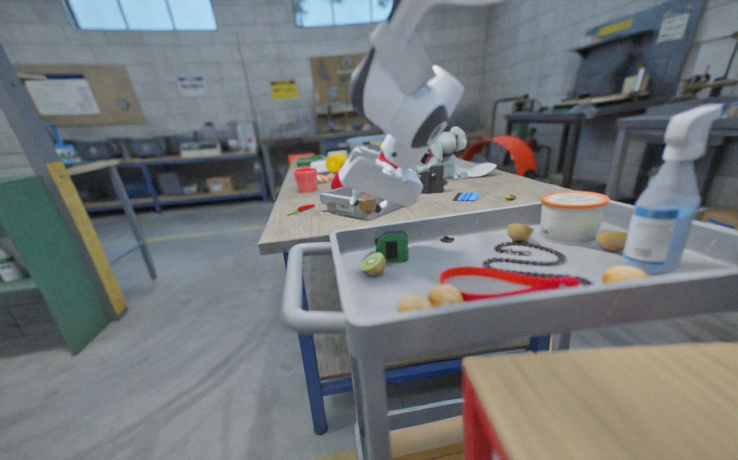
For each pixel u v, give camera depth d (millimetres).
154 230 3941
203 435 1337
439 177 1237
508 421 366
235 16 4584
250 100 4928
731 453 335
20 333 2131
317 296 1788
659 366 426
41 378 1769
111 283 2146
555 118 2828
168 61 4664
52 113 4711
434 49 5028
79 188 5071
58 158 1914
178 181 4805
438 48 5031
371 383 507
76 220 1952
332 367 1288
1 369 1876
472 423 455
